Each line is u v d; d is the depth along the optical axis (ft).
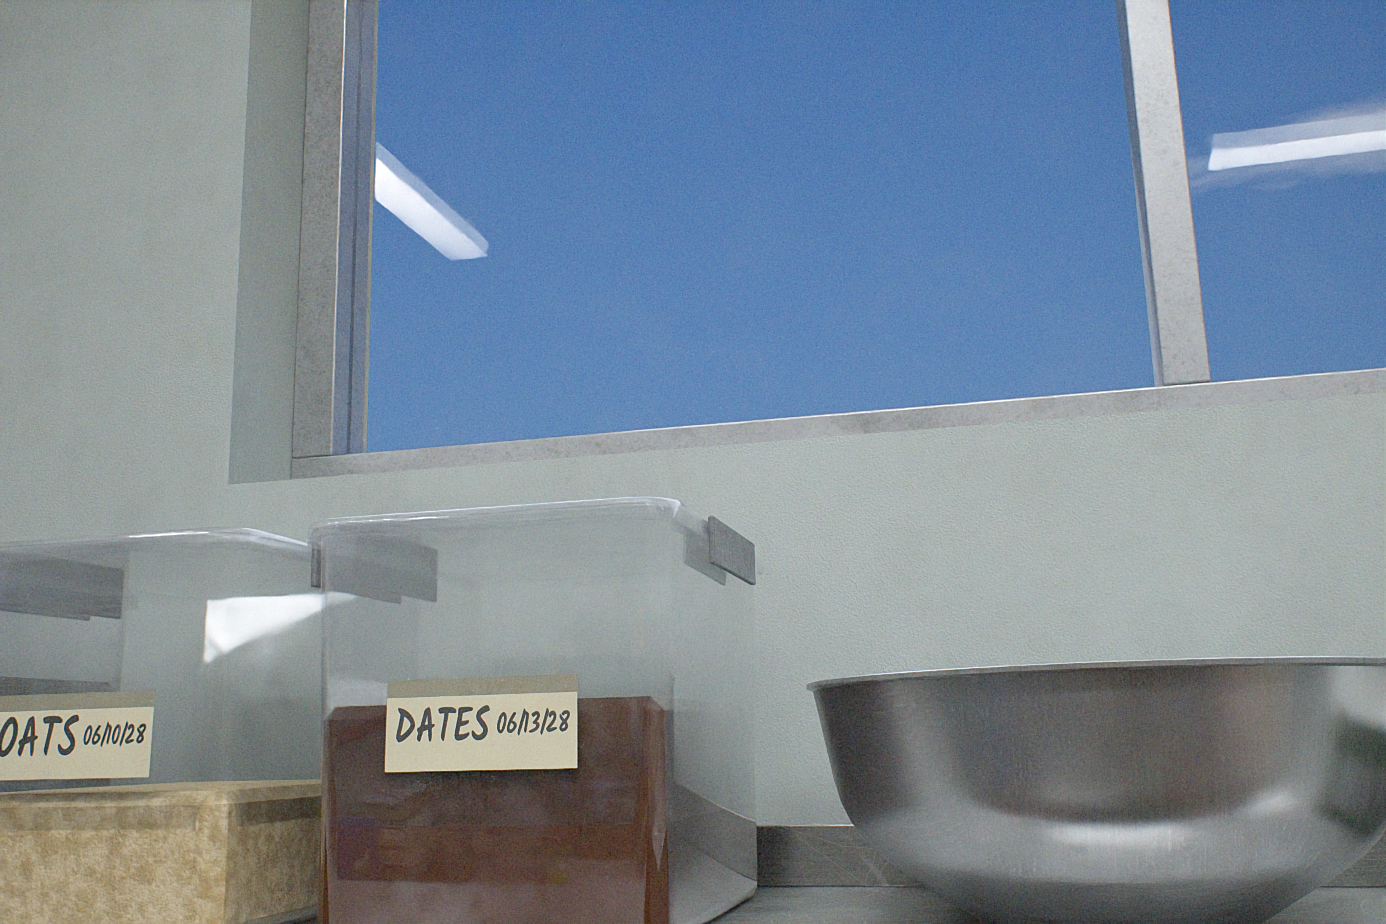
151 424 3.126
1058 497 2.576
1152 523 2.523
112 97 3.347
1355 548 2.427
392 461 3.243
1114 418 2.579
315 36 3.550
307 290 3.400
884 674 1.778
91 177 3.314
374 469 3.251
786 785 2.597
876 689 1.805
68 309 3.251
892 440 2.679
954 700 1.707
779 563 2.687
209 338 3.133
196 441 3.086
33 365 3.244
